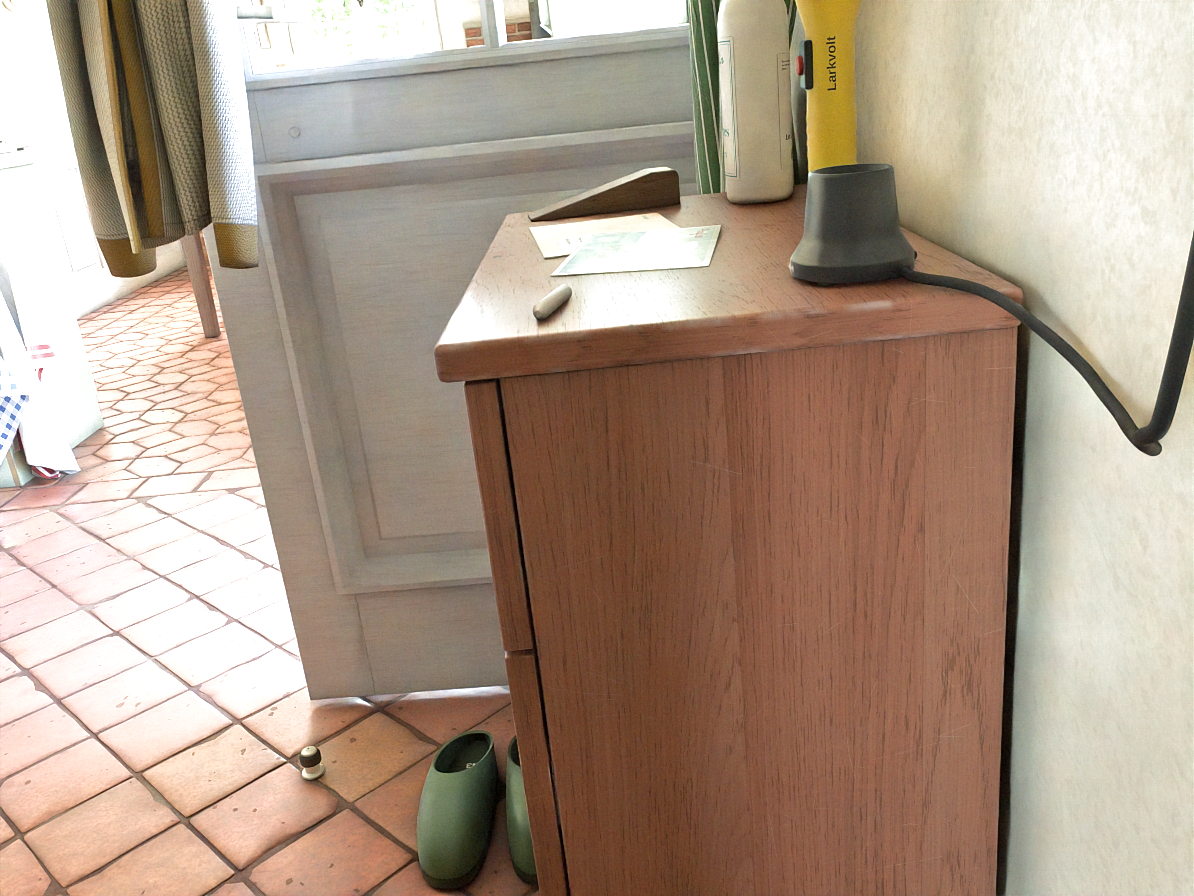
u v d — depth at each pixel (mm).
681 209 934
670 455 575
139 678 1870
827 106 671
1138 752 508
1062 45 516
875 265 571
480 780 1385
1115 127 472
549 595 604
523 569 606
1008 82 587
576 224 901
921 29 729
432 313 1498
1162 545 465
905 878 679
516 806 1324
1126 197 468
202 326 4517
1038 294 573
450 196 1445
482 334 557
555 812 660
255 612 2067
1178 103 419
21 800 1569
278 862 1386
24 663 1964
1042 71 542
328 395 1543
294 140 1411
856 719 636
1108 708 536
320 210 1455
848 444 574
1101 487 519
